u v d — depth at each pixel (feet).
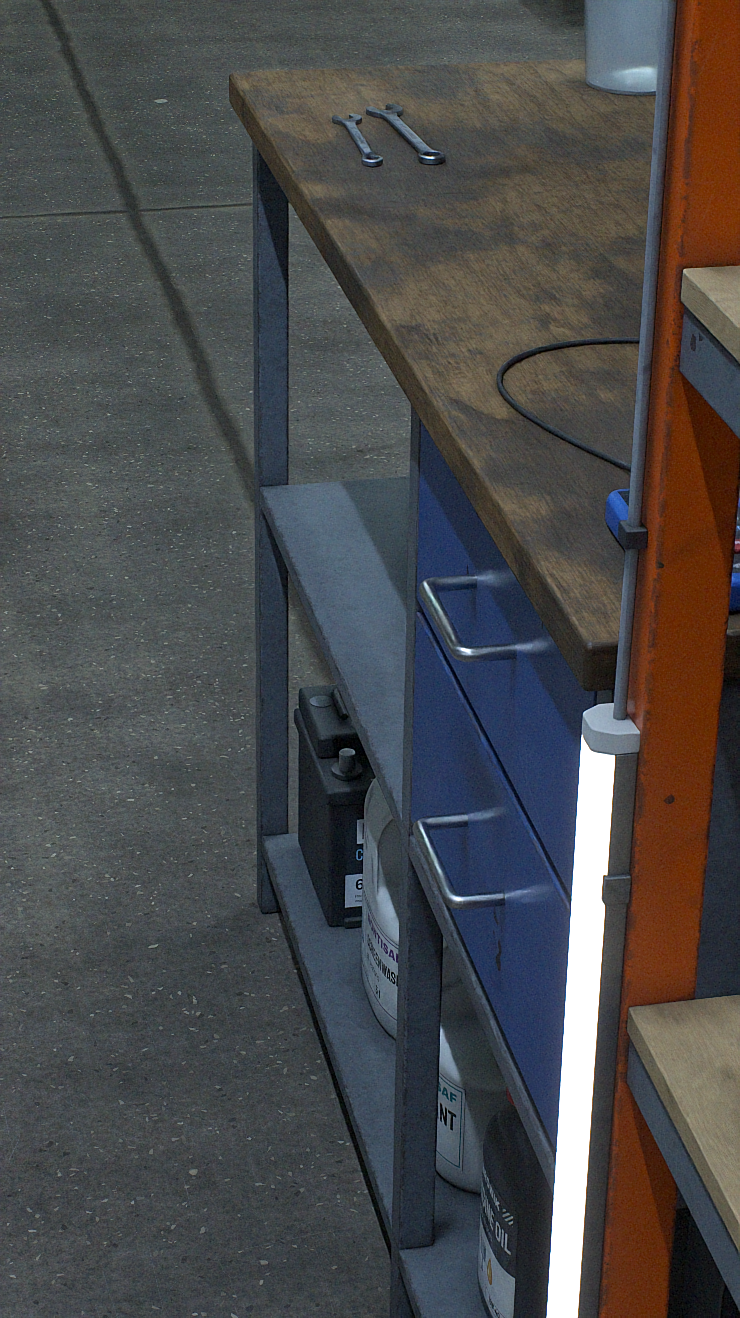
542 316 5.900
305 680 10.616
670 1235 4.647
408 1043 6.674
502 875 5.452
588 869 4.282
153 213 16.152
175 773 9.918
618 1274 4.664
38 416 13.129
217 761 10.006
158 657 10.778
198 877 9.257
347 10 21.023
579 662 4.481
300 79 7.723
